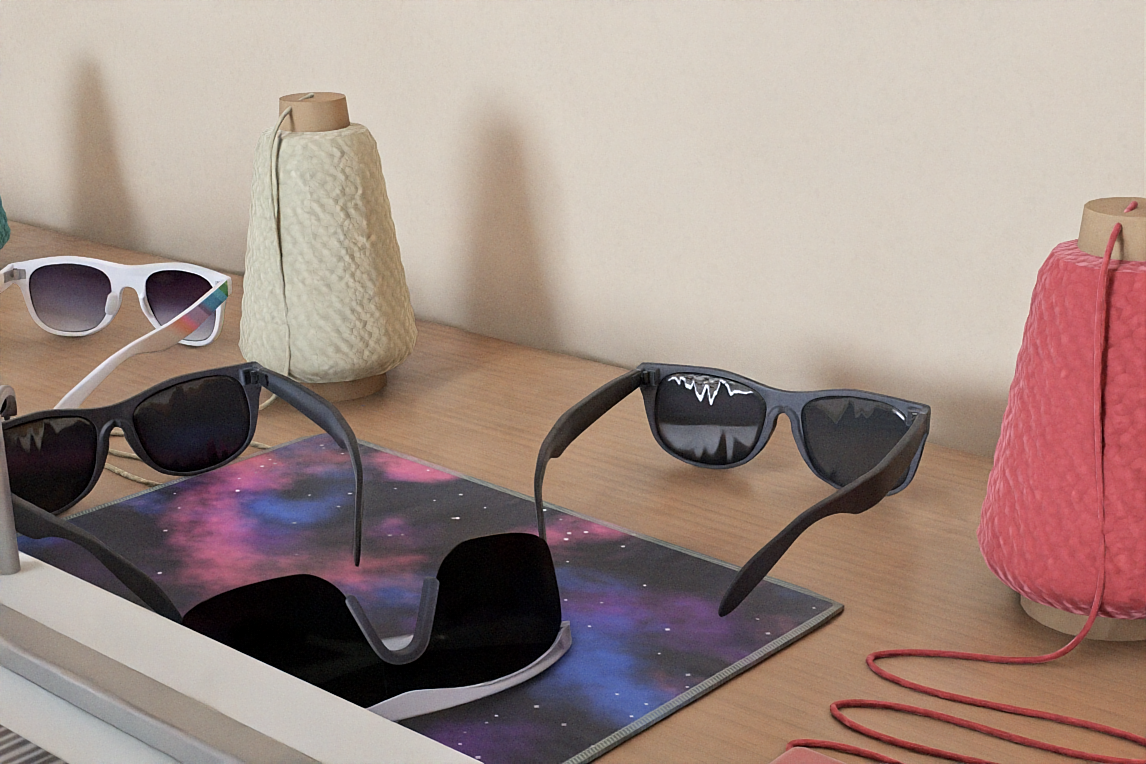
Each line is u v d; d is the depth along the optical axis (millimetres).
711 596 672
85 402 919
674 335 955
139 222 1267
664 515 756
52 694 492
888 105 830
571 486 791
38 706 485
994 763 552
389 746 461
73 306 1029
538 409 893
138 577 652
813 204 872
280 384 790
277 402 913
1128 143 756
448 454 834
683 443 810
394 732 468
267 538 735
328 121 880
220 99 1167
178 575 701
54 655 493
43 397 929
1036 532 623
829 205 866
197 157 1201
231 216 1192
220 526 748
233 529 745
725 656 624
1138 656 623
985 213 810
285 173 873
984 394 835
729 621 651
